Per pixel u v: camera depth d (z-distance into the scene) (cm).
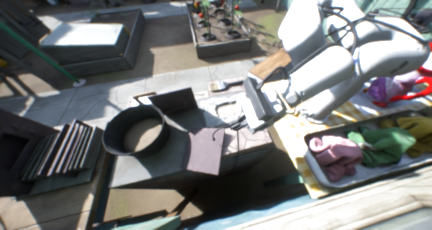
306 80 25.0
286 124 55.3
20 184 43.1
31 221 41.4
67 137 47.0
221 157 48.8
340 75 22.8
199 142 52.0
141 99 71.1
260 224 27.9
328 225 20.4
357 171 44.3
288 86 27.0
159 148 52.9
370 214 21.0
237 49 212.6
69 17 317.9
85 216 41.8
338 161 42.0
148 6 347.9
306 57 27.4
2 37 204.0
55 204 43.7
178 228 62.9
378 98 57.3
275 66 154.7
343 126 50.9
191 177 71.2
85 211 42.6
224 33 221.4
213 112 63.6
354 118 56.2
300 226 21.5
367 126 53.6
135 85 179.5
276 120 31.8
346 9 38.9
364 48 32.6
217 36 216.2
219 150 47.0
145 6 348.5
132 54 205.6
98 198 46.2
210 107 65.2
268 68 152.9
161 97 50.5
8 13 213.6
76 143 49.7
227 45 202.8
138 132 56.2
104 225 50.9
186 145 54.0
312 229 20.2
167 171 50.4
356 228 19.5
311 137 49.7
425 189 22.6
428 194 20.6
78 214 42.1
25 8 241.2
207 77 185.3
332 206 26.9
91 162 49.2
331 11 27.8
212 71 192.5
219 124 59.8
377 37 35.2
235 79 78.5
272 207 53.6
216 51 207.1
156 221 28.4
